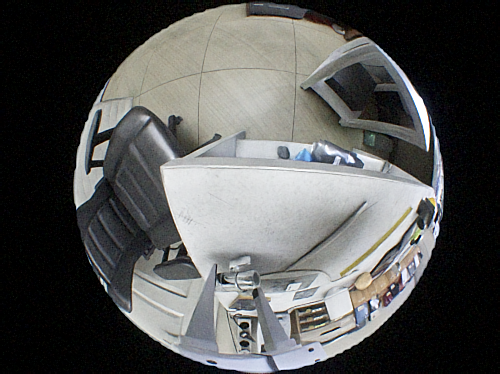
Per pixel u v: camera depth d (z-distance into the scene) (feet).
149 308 0.859
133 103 1.840
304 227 0.394
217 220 0.373
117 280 0.537
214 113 2.323
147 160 1.074
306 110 2.326
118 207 1.229
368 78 1.190
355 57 0.497
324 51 1.555
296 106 2.295
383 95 1.552
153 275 1.583
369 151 2.669
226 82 2.034
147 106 2.008
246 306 0.756
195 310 0.206
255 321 1.149
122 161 1.032
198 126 2.424
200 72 1.856
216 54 1.667
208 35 1.288
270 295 0.681
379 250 0.563
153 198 1.289
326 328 0.640
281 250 0.441
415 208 0.439
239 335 0.820
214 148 0.634
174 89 1.956
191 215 0.366
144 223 1.448
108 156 0.836
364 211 0.383
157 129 0.979
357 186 0.336
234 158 0.364
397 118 1.890
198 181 0.318
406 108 0.974
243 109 2.319
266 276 0.534
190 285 1.688
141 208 1.379
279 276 0.540
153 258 1.947
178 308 1.173
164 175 0.307
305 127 2.490
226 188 0.329
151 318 0.659
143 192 1.278
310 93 2.150
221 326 1.002
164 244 1.422
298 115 2.380
